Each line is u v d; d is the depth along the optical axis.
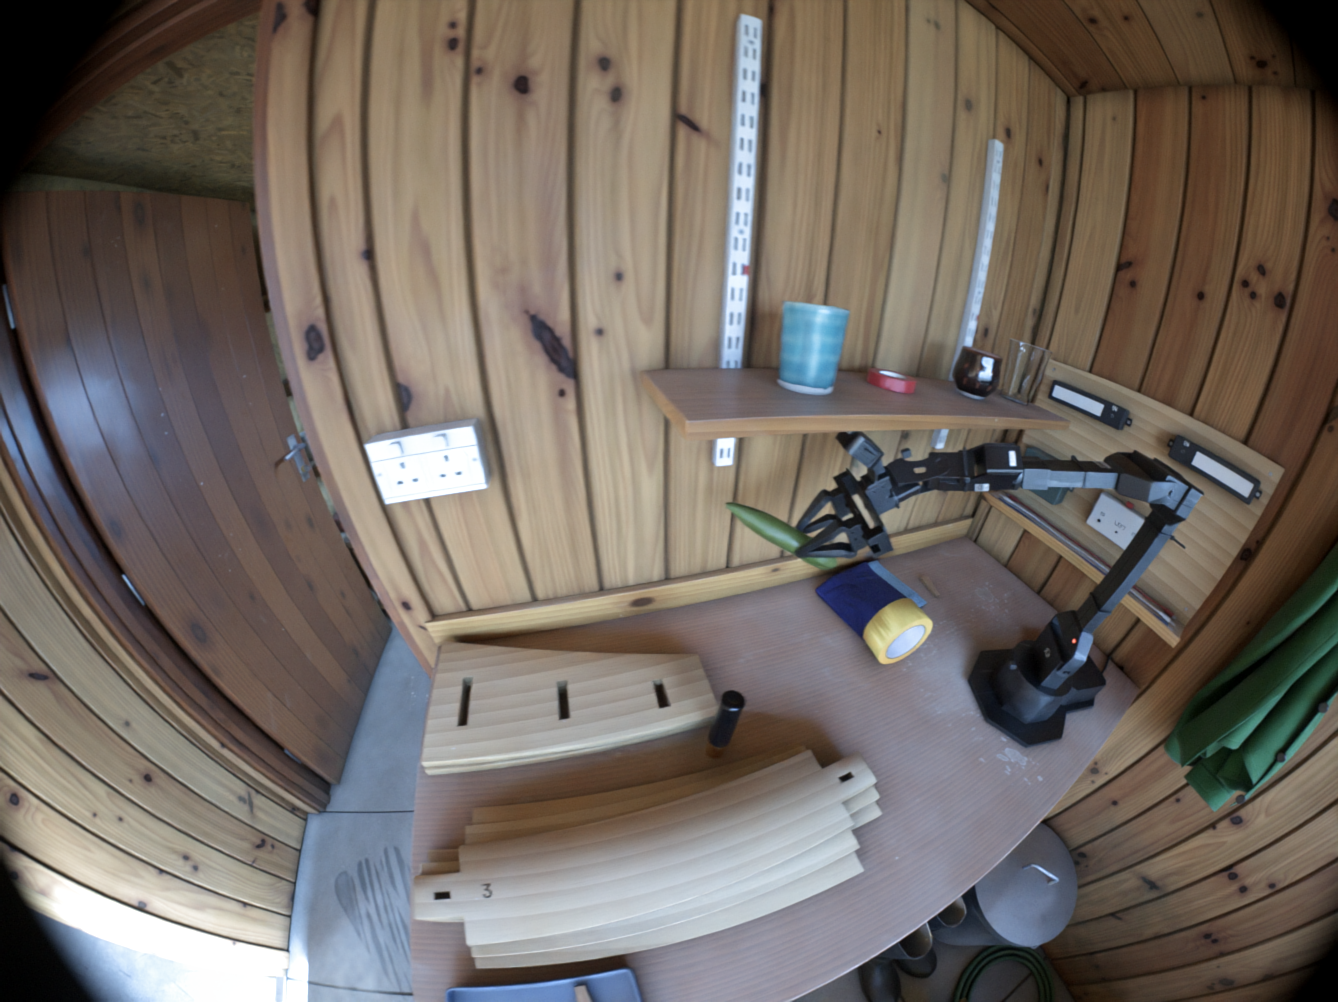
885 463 0.705
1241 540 0.287
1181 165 0.212
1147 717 0.448
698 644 0.632
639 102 0.291
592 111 0.285
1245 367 0.244
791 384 0.402
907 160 0.394
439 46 0.185
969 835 0.340
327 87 0.160
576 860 0.308
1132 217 0.351
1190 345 0.334
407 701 1.267
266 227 0.214
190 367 0.490
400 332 0.348
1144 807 0.400
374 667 1.339
